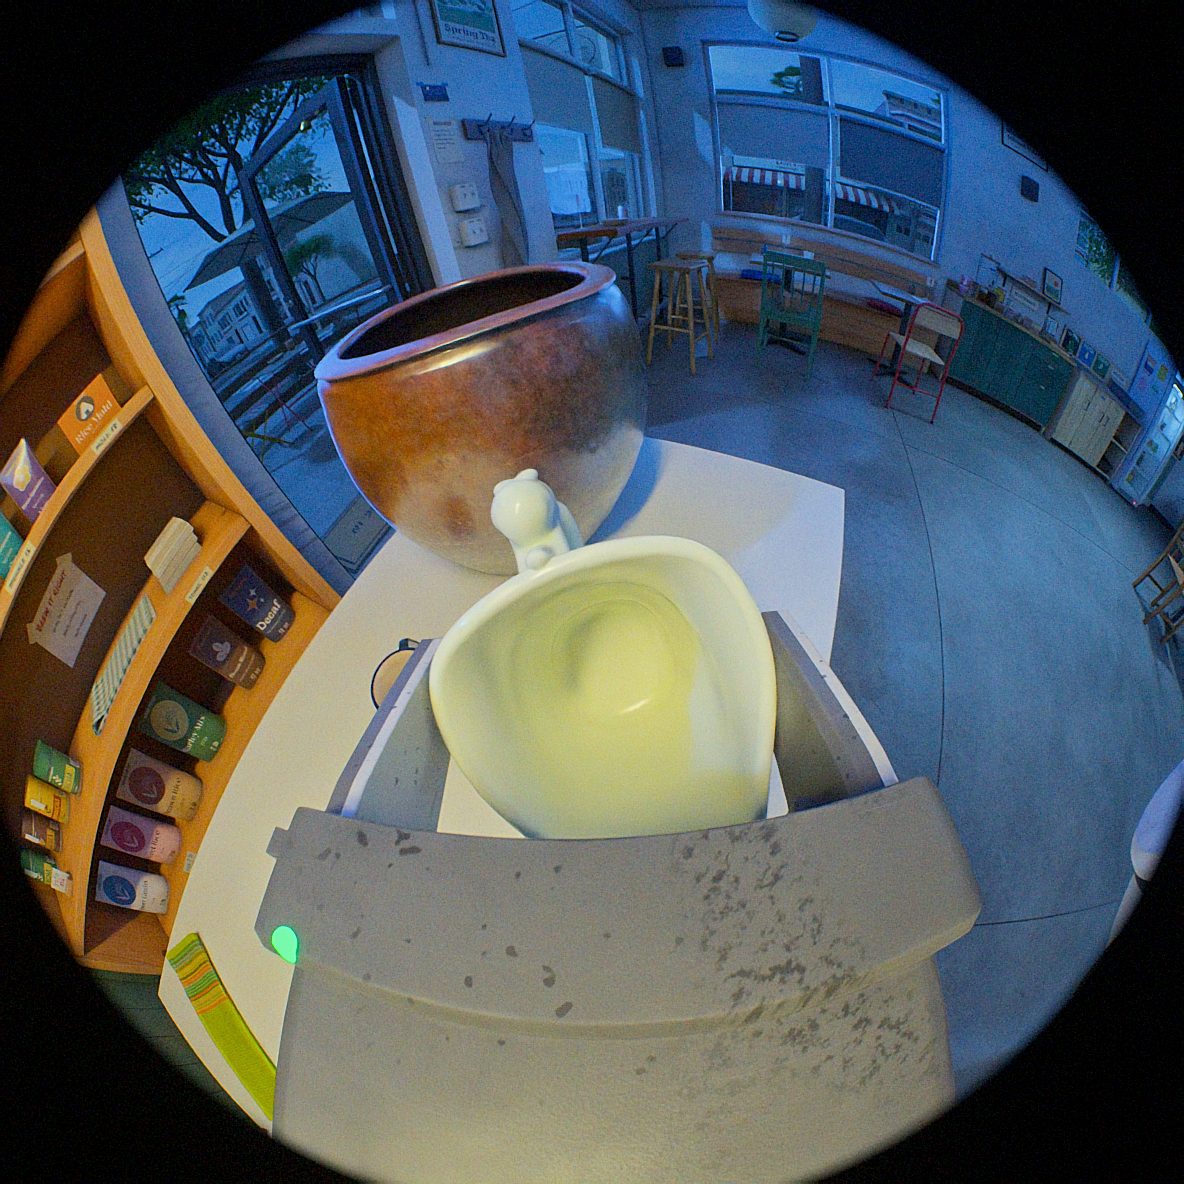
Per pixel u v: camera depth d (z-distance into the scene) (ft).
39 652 0.697
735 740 0.322
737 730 0.316
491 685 0.334
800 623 1.518
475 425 0.945
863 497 4.998
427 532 1.275
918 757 2.927
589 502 1.354
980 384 6.525
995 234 3.201
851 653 3.730
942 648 3.513
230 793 1.300
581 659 0.587
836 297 7.518
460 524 1.215
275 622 2.566
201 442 1.308
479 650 0.302
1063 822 1.696
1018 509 4.491
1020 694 2.871
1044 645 3.069
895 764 2.961
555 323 0.874
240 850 1.127
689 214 8.061
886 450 5.609
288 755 1.421
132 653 1.236
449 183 2.684
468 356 0.829
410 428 0.928
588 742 0.517
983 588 3.807
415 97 1.447
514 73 1.934
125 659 1.215
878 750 0.170
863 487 5.118
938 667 3.399
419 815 0.244
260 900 0.991
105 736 0.945
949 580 3.989
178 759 1.991
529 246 4.428
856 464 5.434
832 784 0.180
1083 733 2.145
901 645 3.655
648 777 0.437
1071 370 3.718
